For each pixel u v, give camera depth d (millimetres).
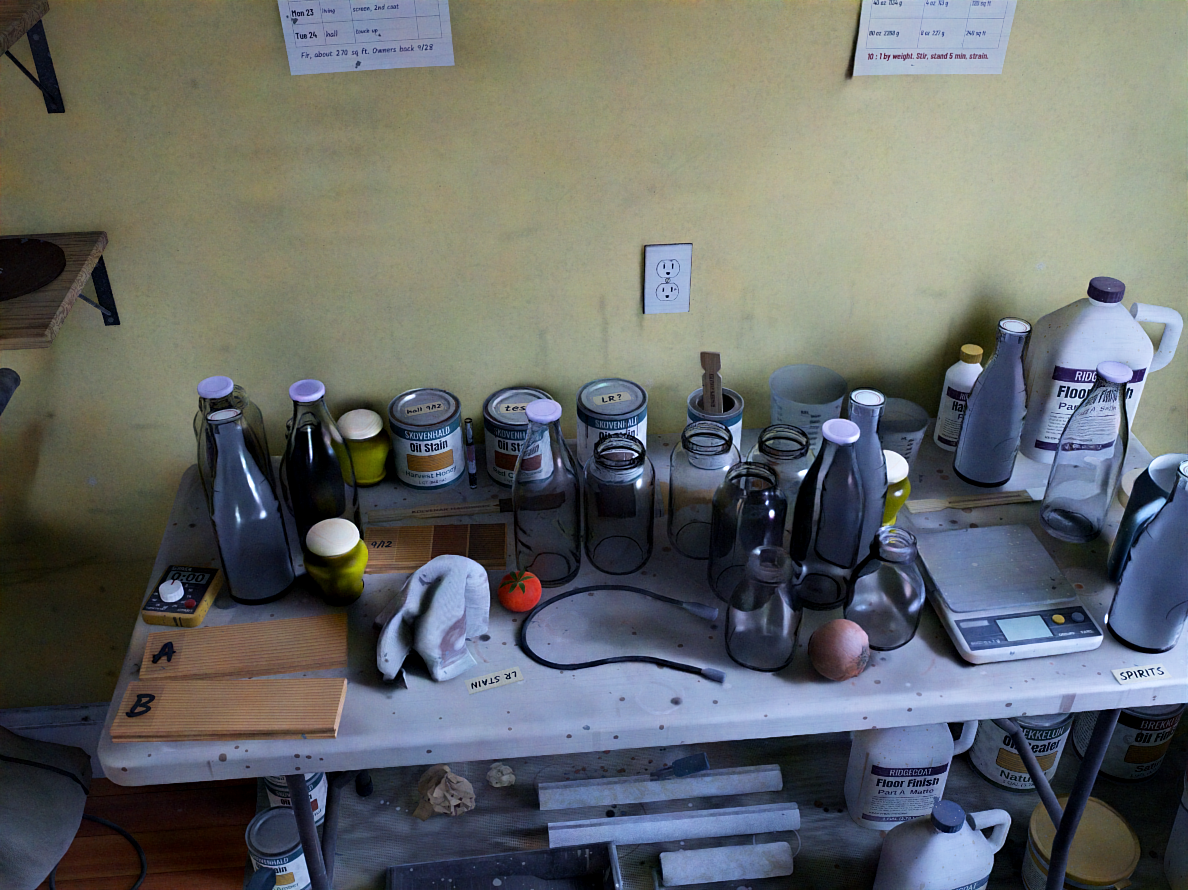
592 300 1786
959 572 1566
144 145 1582
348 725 1395
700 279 1784
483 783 2234
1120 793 2211
